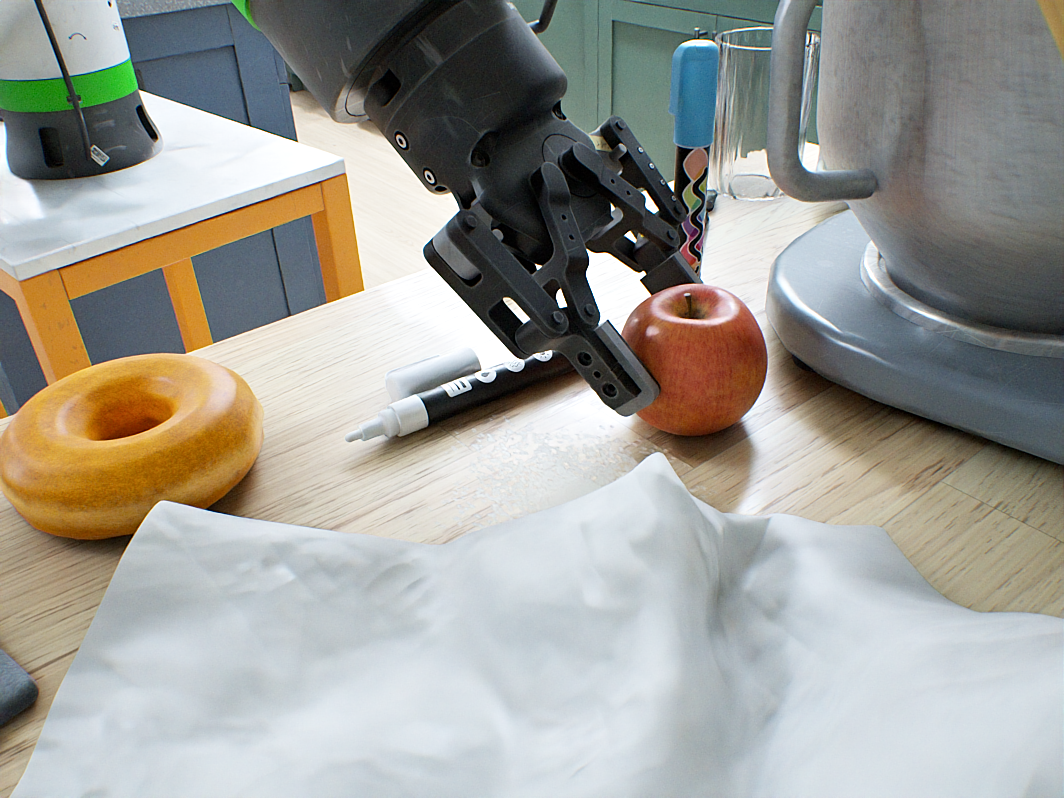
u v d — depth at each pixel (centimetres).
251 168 91.6
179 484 33.3
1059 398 34.1
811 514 34.2
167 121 107.3
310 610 29.5
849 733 21.7
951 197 32.8
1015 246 32.6
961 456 36.9
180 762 24.7
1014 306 36.3
